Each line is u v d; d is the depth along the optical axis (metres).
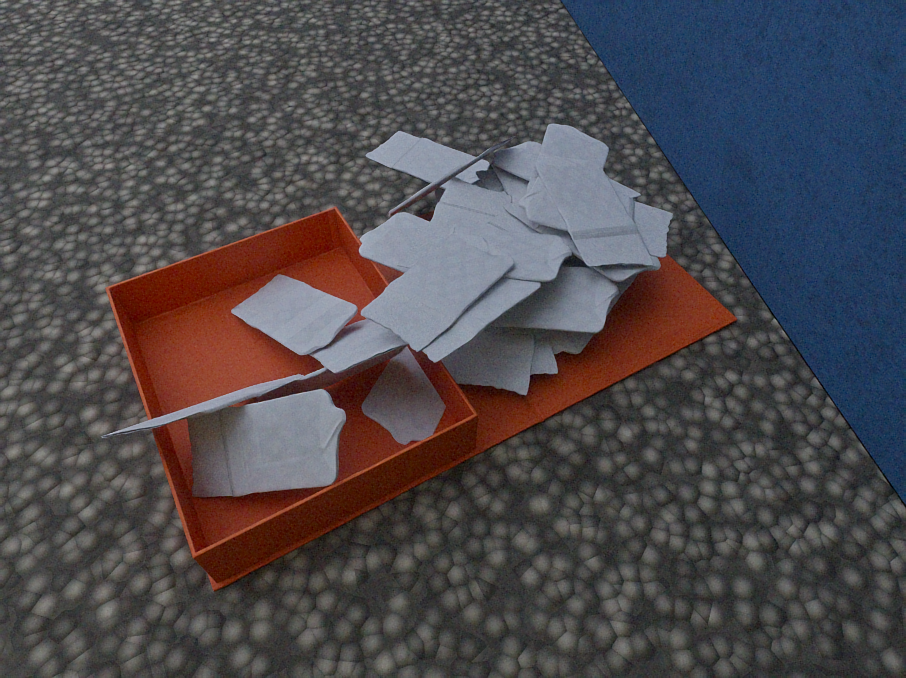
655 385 0.662
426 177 0.854
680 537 0.566
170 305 0.703
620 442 0.622
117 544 0.561
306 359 0.670
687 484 0.596
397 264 0.624
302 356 0.672
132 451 0.615
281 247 0.723
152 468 0.604
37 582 0.542
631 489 0.593
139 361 0.632
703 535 0.567
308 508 0.523
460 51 1.056
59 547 0.559
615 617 0.526
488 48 1.062
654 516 0.577
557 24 1.109
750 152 0.710
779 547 0.561
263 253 0.716
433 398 0.638
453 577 0.544
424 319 0.558
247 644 0.513
